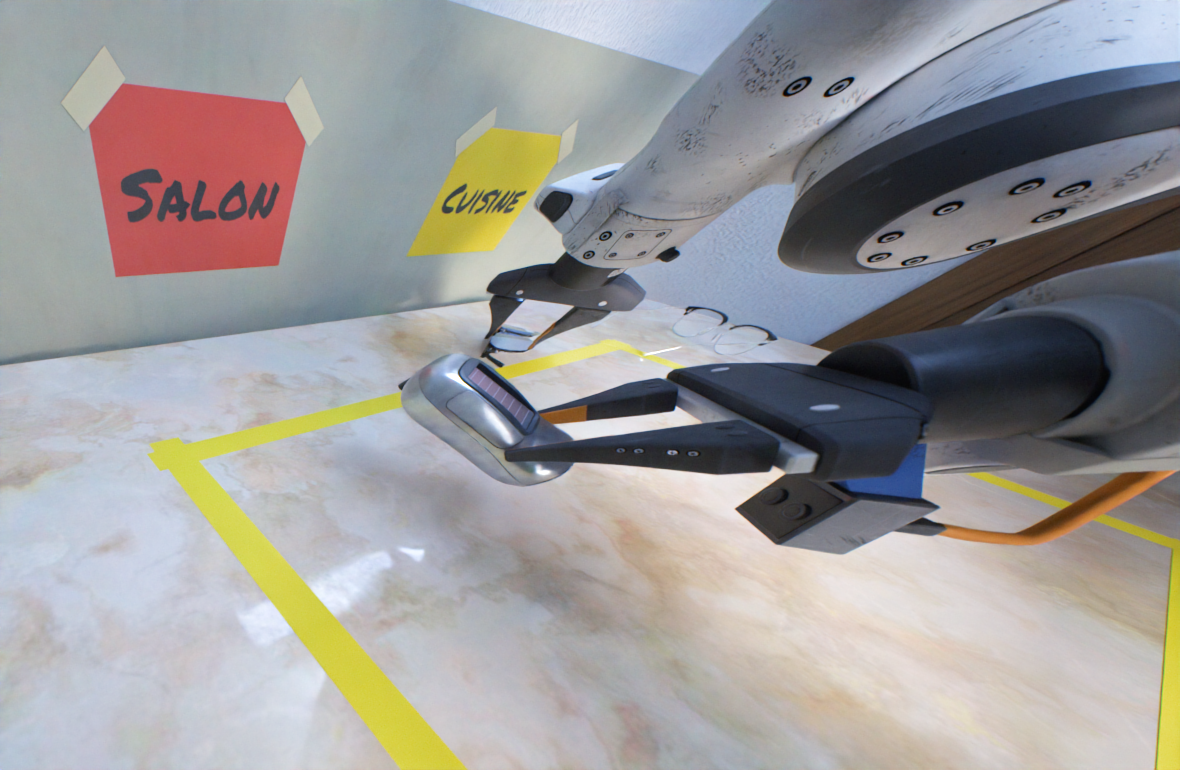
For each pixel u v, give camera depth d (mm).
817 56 182
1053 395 114
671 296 790
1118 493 144
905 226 186
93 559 212
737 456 135
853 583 240
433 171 422
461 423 200
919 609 229
